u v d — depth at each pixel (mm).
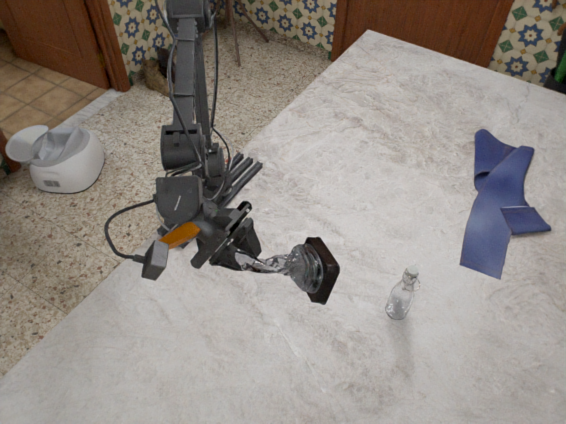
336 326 1163
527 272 1275
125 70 3116
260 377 1079
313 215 1389
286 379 1077
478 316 1188
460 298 1220
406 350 1127
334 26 3276
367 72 1862
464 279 1257
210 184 1318
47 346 1116
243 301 1203
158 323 1159
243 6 3365
